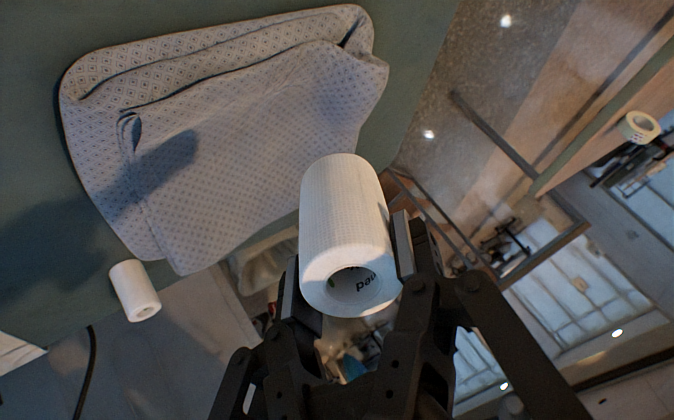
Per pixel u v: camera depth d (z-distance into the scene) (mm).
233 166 485
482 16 1798
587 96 3952
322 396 136
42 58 296
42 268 469
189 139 395
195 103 317
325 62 401
